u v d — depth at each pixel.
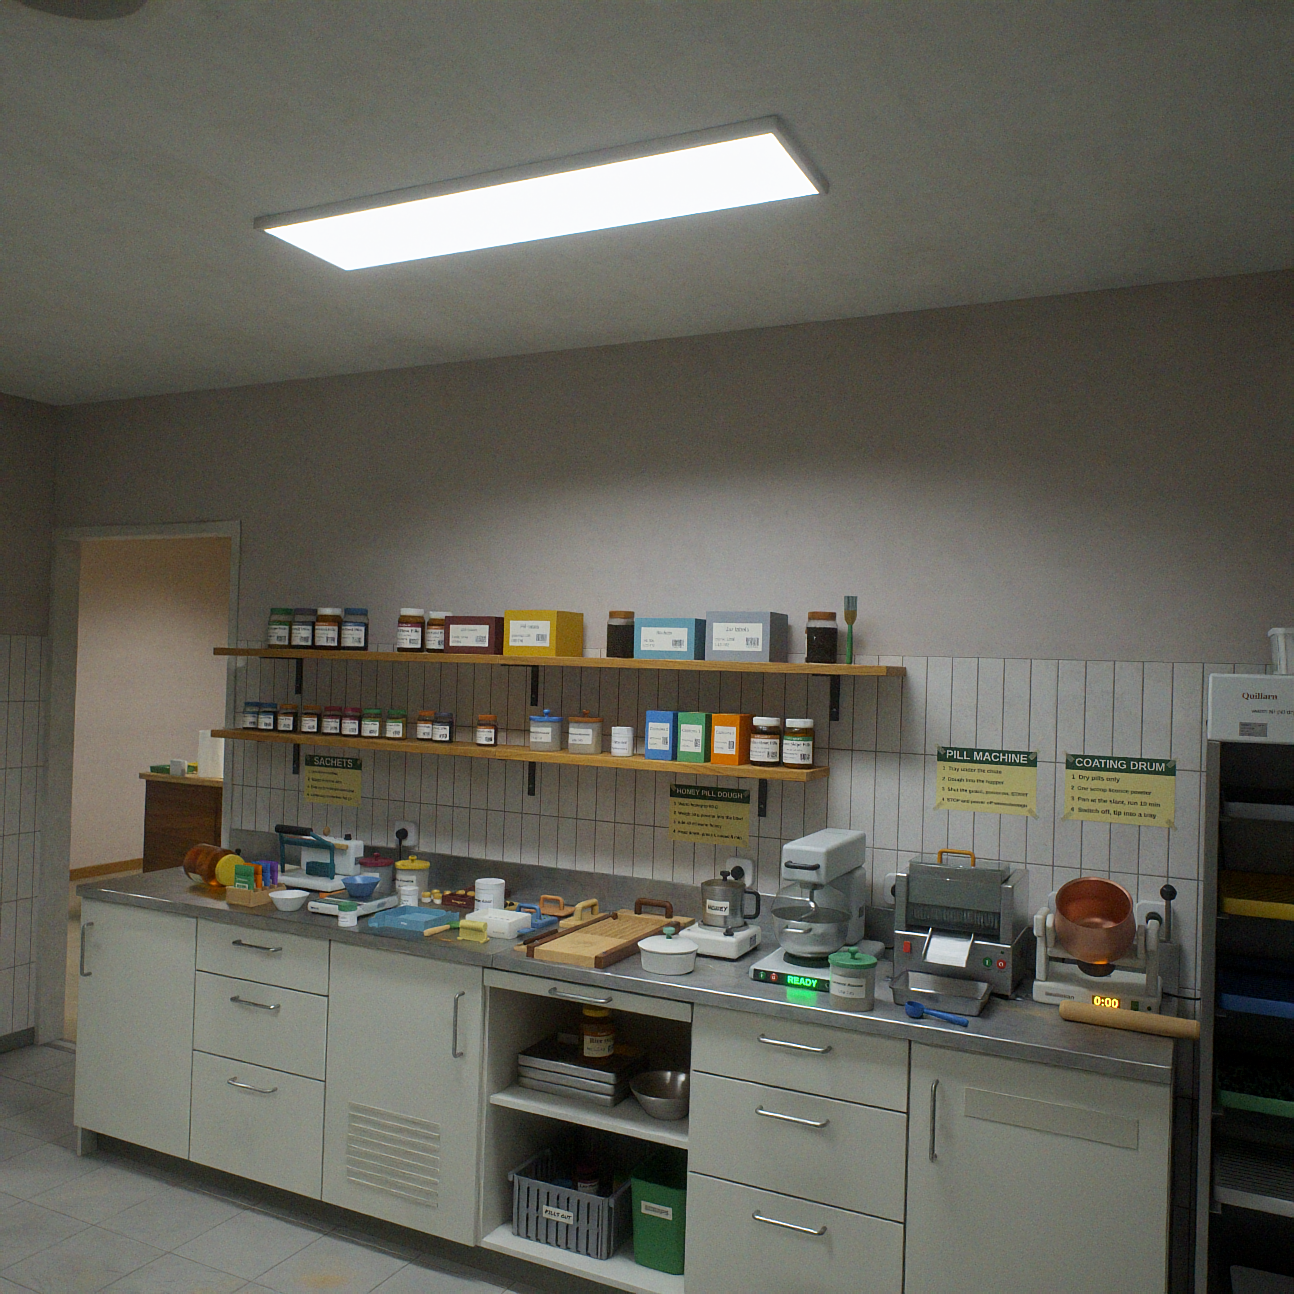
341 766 4.036
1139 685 2.892
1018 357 3.042
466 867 3.766
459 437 3.843
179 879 3.806
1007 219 2.518
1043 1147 2.366
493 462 3.780
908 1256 2.484
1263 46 1.805
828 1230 2.564
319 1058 3.229
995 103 2.010
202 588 9.068
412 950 3.069
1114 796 2.911
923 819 3.126
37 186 2.498
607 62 1.913
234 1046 3.373
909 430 3.167
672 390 3.494
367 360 3.875
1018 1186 2.386
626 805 3.531
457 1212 3.009
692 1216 2.711
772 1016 2.634
